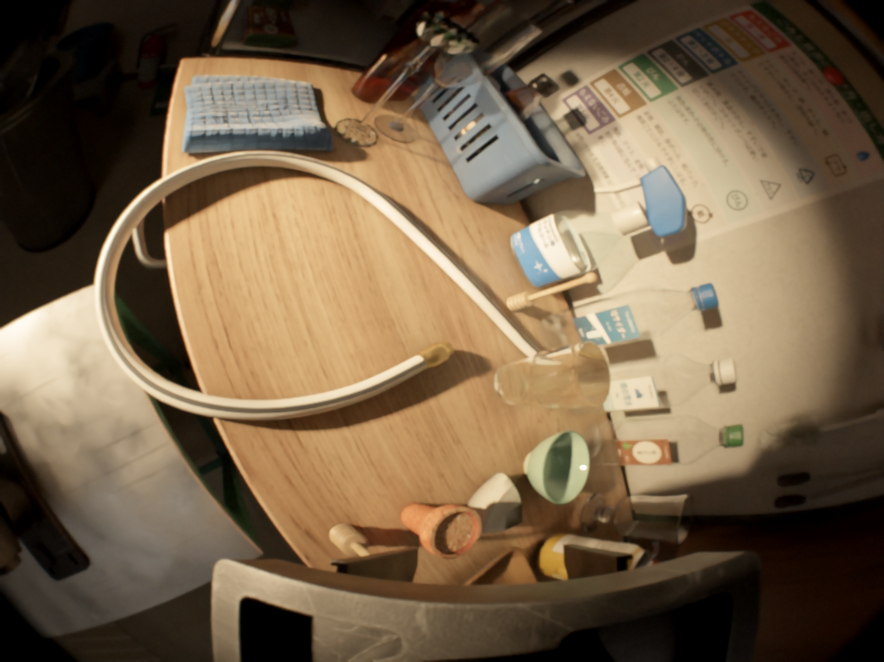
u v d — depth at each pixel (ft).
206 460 2.432
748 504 0.997
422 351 0.880
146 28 1.270
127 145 2.249
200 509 0.647
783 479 0.810
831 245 0.610
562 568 0.846
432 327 0.970
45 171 0.922
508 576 0.856
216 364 0.581
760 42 0.405
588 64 0.996
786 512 0.820
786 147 0.607
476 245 1.201
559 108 1.200
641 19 0.697
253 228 0.698
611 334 1.087
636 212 0.941
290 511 0.580
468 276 1.058
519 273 1.324
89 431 0.499
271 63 0.797
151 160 2.508
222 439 2.608
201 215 0.613
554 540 0.975
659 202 0.880
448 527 0.624
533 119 1.216
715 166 0.858
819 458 0.723
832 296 0.655
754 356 0.956
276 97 0.774
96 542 0.363
